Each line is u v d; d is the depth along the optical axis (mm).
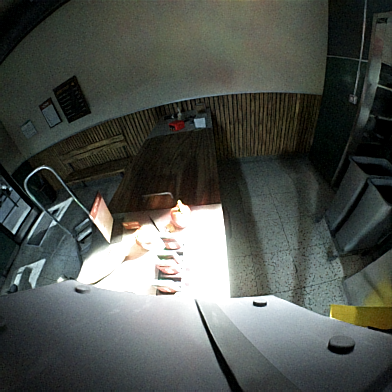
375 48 568
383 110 1244
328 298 1038
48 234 2089
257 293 1227
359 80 922
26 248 1925
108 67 1401
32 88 1294
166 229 636
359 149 1778
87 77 1437
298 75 1485
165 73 1554
